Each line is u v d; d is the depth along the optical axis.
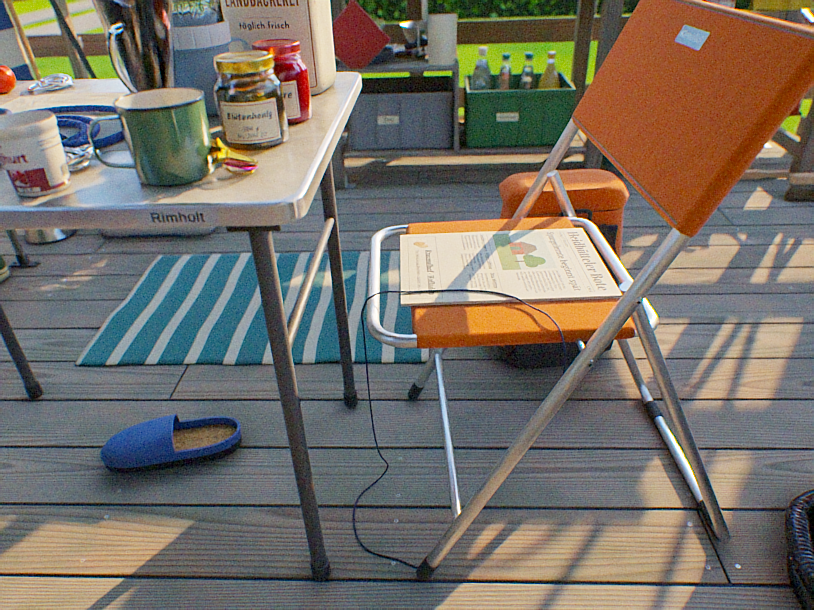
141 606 0.990
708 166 0.664
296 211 0.593
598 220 1.275
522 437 0.842
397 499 1.156
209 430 1.294
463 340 0.807
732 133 0.646
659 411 1.302
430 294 0.887
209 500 1.169
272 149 0.723
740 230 2.068
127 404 1.415
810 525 1.006
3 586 1.029
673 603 0.963
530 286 0.896
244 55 0.699
